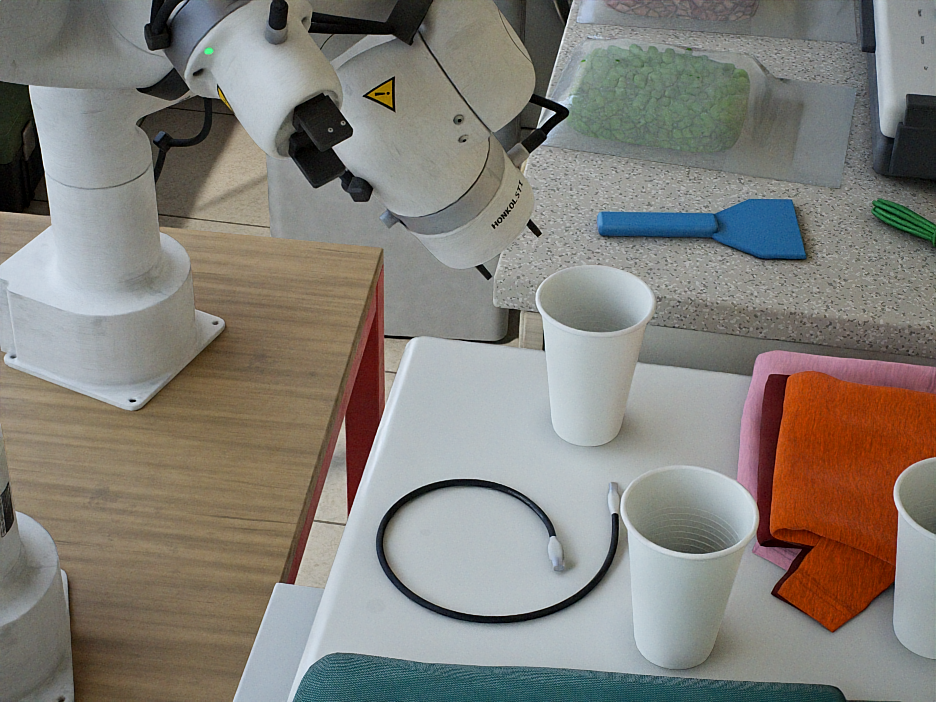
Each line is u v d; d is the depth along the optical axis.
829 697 1.125
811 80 1.695
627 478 1.307
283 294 1.578
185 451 1.417
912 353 1.420
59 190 1.392
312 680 1.124
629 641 1.185
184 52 0.961
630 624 1.196
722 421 1.359
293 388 1.479
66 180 1.381
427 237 1.135
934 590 1.135
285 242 1.639
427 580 1.224
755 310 1.421
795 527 1.223
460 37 1.055
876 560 1.223
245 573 1.315
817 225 1.509
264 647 1.197
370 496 1.287
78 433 1.431
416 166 1.075
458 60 1.055
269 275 1.600
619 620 1.199
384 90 1.056
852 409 1.316
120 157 1.374
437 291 2.759
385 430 1.345
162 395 1.469
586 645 1.181
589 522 1.271
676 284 1.440
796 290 1.438
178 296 1.456
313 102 0.952
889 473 1.276
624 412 1.335
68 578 1.308
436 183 1.090
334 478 2.581
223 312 1.557
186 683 1.234
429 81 1.057
